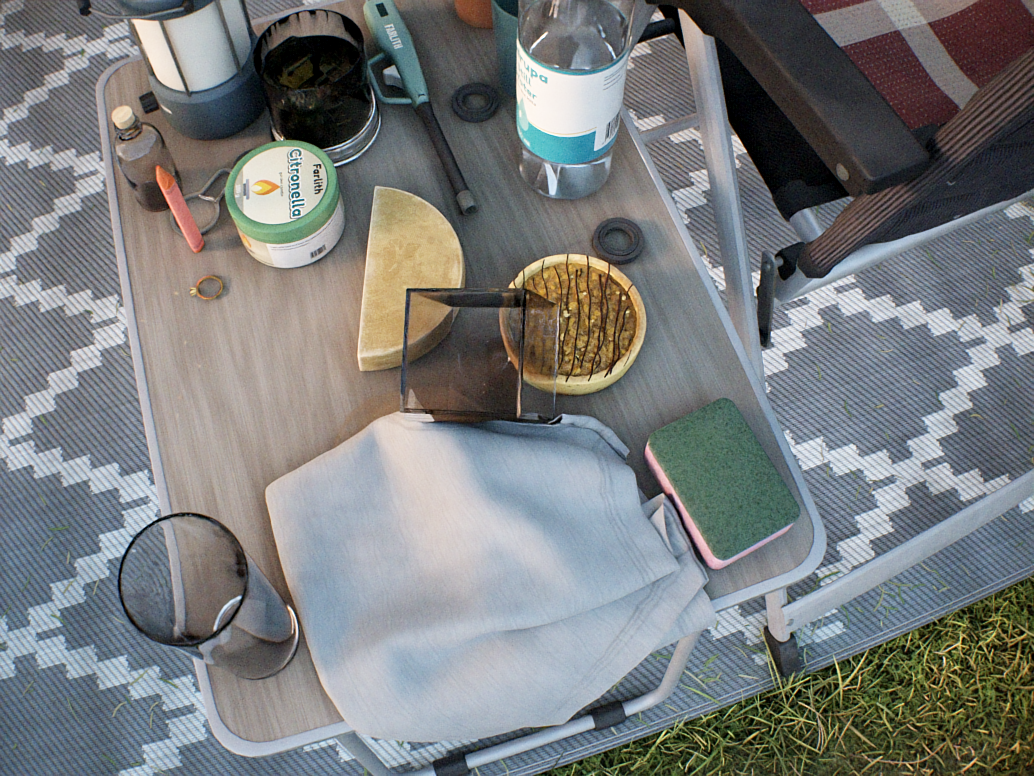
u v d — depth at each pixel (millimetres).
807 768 1039
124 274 731
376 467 649
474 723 607
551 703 615
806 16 599
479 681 597
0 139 1423
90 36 1507
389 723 591
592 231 741
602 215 747
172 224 746
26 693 1076
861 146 548
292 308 717
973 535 1142
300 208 692
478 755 1035
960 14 873
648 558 620
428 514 632
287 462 667
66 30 1517
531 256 732
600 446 661
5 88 1469
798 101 575
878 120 557
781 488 621
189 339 708
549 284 692
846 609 1109
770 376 1237
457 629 591
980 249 1314
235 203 695
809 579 1126
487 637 608
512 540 608
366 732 592
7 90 1467
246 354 702
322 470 644
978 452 1188
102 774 1037
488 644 607
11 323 1284
